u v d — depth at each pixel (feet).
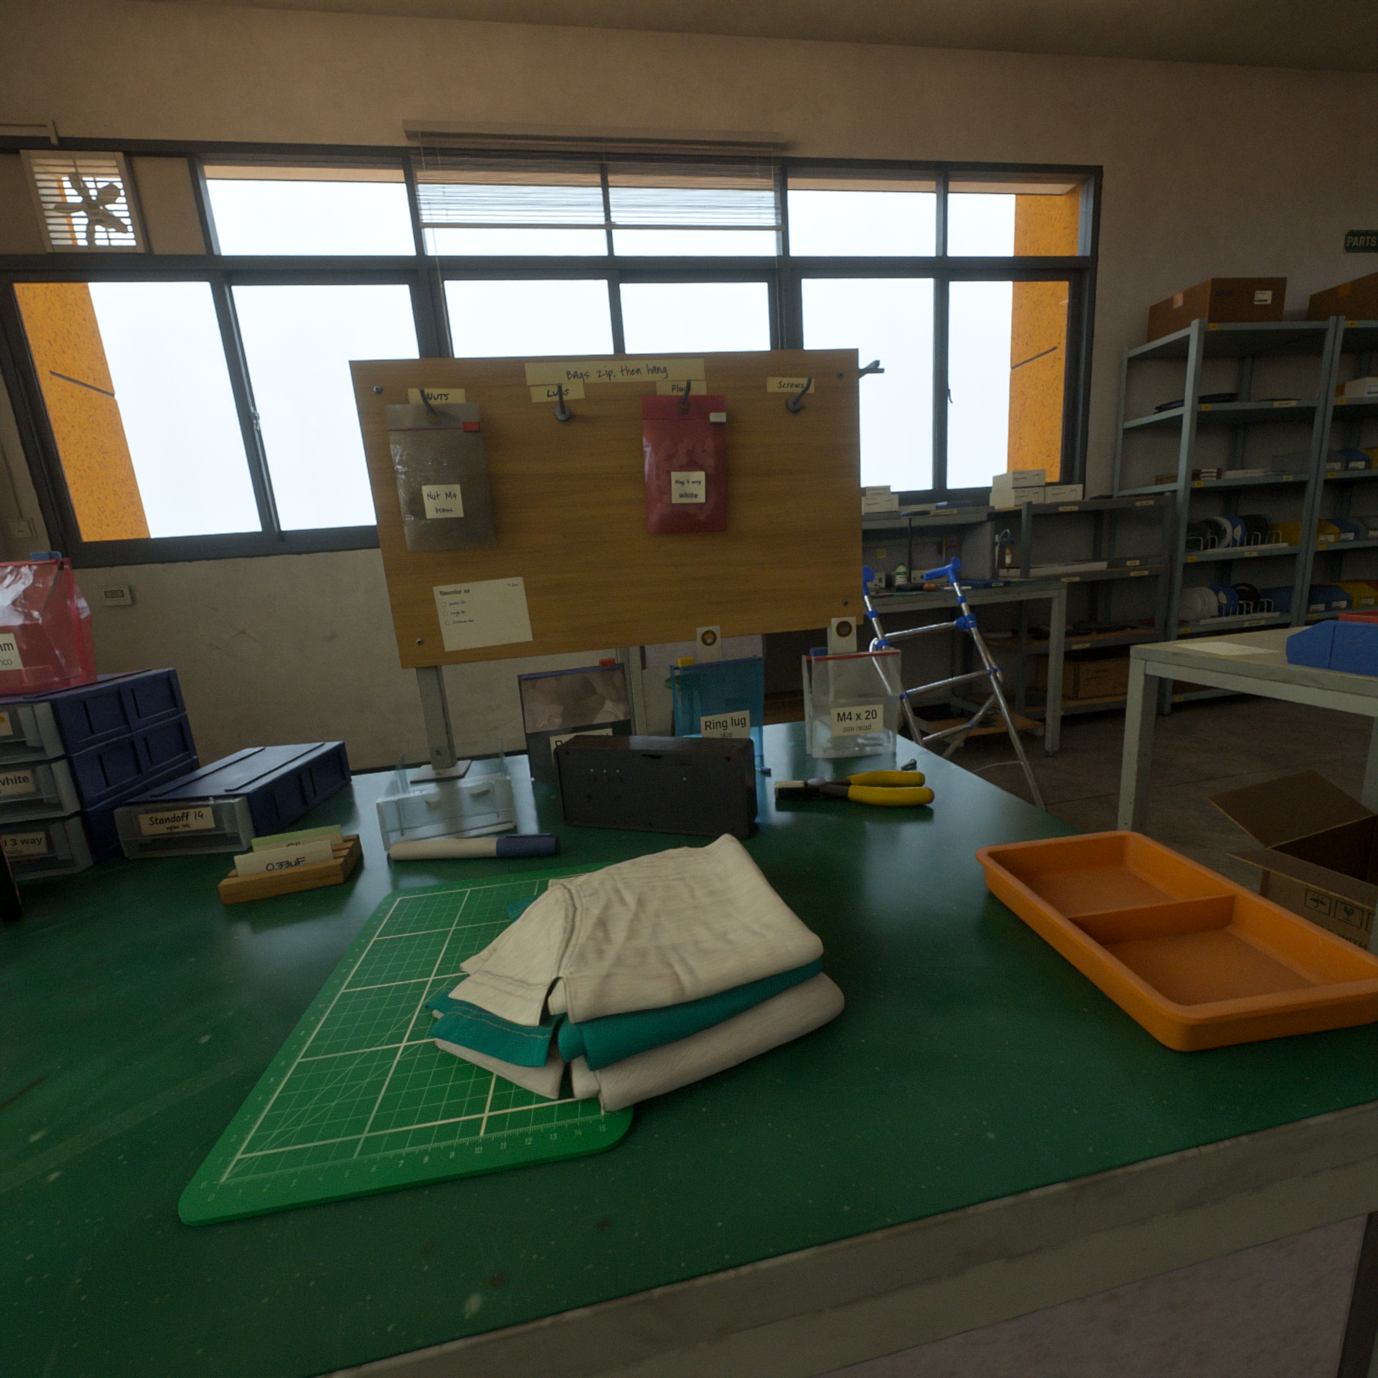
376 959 1.228
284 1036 1.047
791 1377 0.701
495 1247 0.694
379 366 2.101
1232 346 10.211
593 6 8.045
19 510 8.263
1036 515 10.731
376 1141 0.827
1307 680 3.470
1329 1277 0.873
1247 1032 0.870
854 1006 1.016
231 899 1.504
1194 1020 0.837
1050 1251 0.735
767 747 2.409
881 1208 0.704
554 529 2.300
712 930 1.077
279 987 1.178
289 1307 0.651
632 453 2.297
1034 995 1.010
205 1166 0.810
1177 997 0.970
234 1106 0.912
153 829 1.790
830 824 1.694
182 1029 1.083
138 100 7.685
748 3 8.174
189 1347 0.623
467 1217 0.729
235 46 7.748
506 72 8.288
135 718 2.009
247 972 1.232
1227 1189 0.764
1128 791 4.736
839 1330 0.700
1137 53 9.557
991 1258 0.715
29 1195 0.798
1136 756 4.632
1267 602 11.173
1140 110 9.837
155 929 1.420
